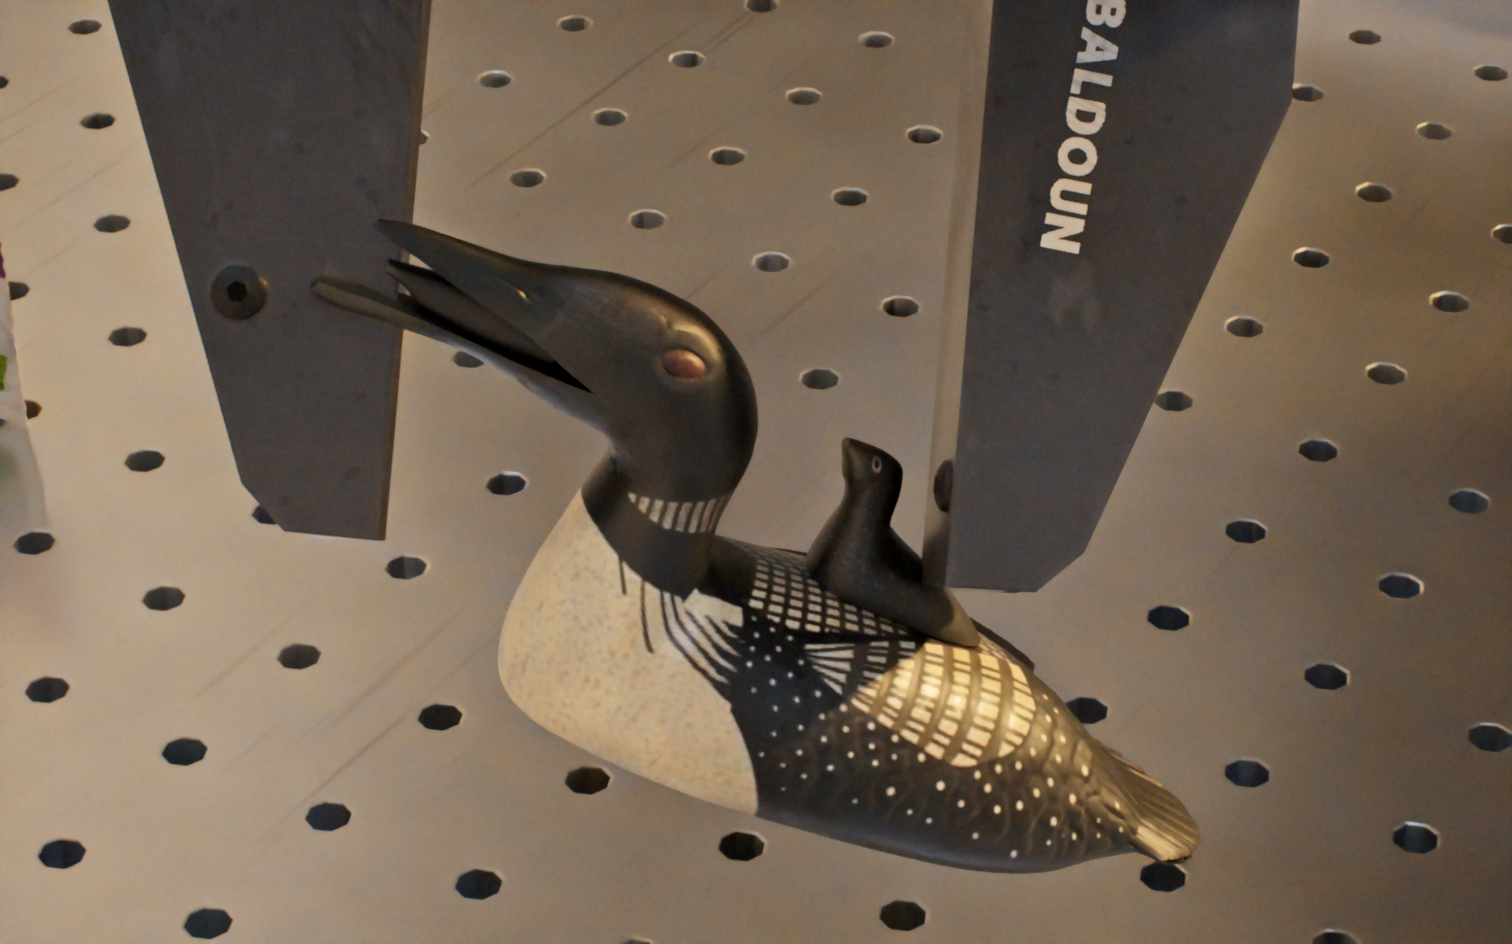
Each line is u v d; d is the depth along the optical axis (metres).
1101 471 0.390
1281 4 0.392
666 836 0.478
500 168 0.619
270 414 0.383
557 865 0.473
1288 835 0.479
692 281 0.590
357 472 0.384
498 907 0.467
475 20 0.663
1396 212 0.609
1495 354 0.574
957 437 0.388
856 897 0.469
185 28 0.383
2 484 0.543
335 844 0.477
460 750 0.493
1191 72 0.391
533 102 0.638
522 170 0.619
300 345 0.383
